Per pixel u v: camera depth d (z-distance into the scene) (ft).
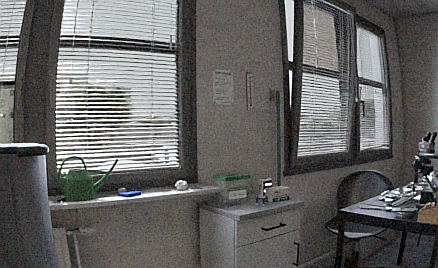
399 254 7.700
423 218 4.243
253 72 6.795
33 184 0.581
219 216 5.365
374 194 7.660
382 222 4.899
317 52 7.537
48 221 0.627
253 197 6.239
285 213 5.596
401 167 11.256
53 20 4.397
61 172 4.653
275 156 7.196
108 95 5.070
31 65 4.317
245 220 5.085
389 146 10.416
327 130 8.082
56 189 4.624
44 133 4.505
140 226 5.450
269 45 7.050
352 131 8.712
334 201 8.554
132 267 5.352
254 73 6.810
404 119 11.276
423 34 10.041
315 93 7.612
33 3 4.151
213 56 6.223
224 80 6.374
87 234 4.599
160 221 5.667
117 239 5.207
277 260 5.537
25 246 0.549
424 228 4.173
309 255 8.046
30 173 0.574
